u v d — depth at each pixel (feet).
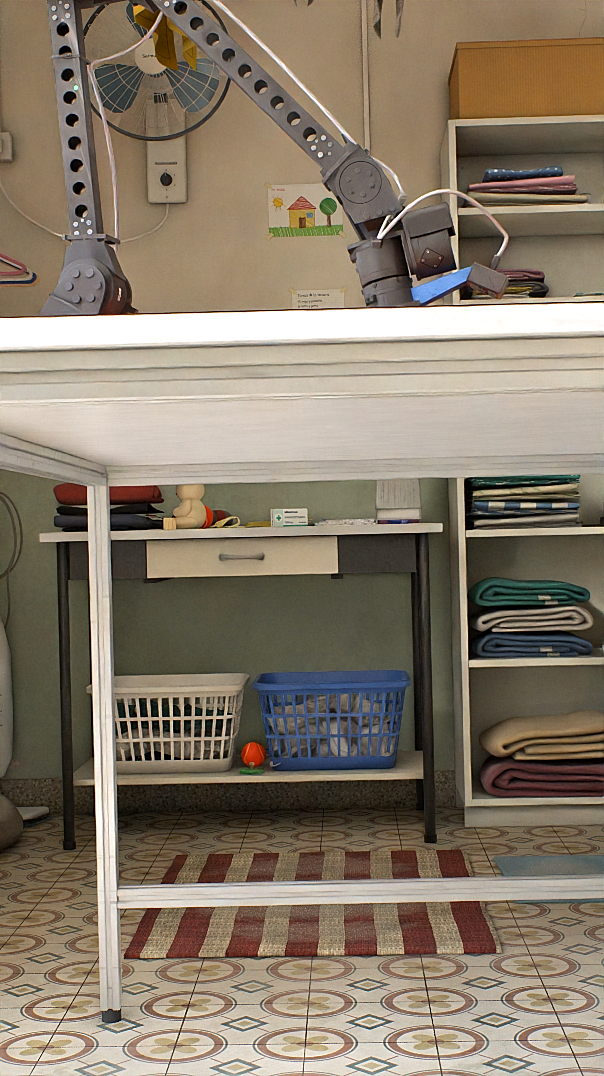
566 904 10.367
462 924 9.813
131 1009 8.298
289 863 11.787
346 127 14.191
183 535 12.447
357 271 5.797
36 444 6.089
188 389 3.062
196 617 14.256
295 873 11.444
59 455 6.602
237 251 14.227
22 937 9.859
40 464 6.141
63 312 5.841
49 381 3.089
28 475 14.297
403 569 12.515
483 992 8.445
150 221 14.250
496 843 12.432
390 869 11.499
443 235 5.667
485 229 13.705
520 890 8.068
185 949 9.368
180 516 12.783
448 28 14.158
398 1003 8.287
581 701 14.094
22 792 14.301
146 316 3.029
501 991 8.455
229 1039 7.764
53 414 4.649
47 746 14.304
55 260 14.279
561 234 14.028
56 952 9.480
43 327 3.032
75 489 12.618
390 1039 7.703
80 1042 7.775
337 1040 7.708
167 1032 7.898
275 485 14.228
